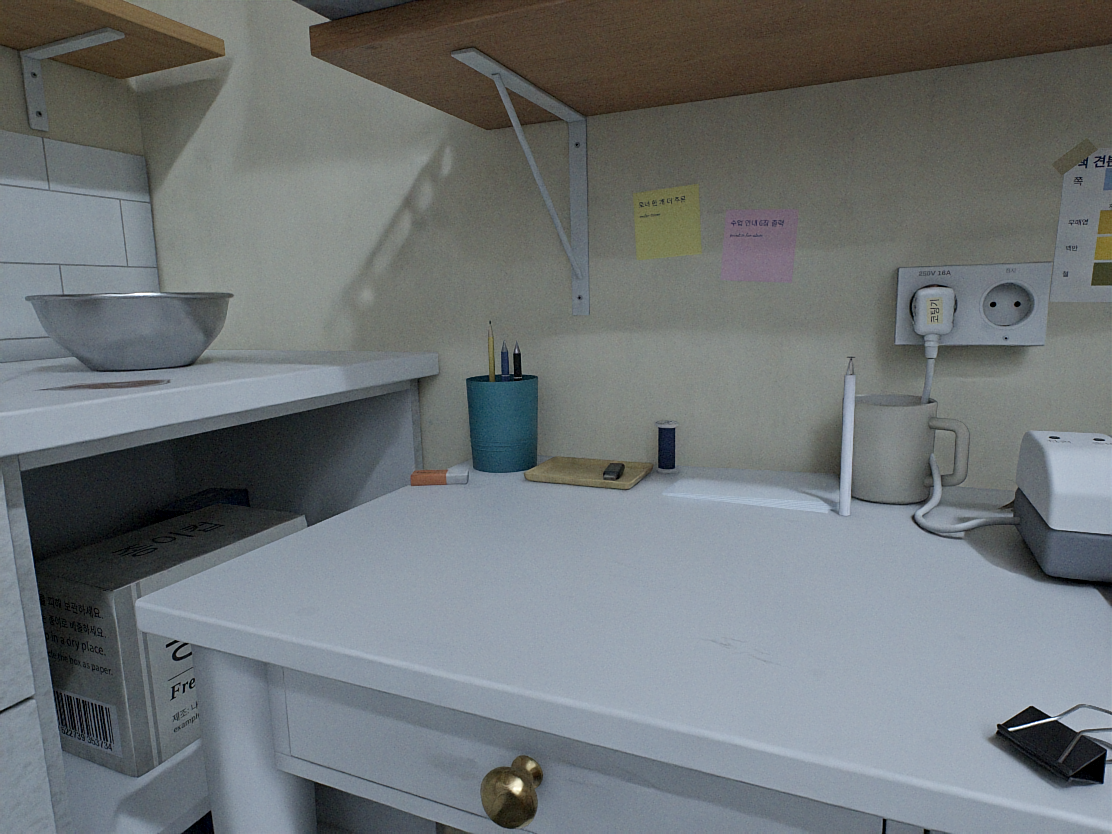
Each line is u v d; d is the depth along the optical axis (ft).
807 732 1.025
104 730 2.316
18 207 3.040
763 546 1.786
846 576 1.584
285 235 3.293
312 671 1.346
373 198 3.061
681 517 2.036
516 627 1.377
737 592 1.513
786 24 1.765
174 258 3.615
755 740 1.010
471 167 2.846
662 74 2.138
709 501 2.187
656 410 2.686
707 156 2.466
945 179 2.187
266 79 3.198
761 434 2.539
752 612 1.416
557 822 1.319
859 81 2.241
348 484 3.268
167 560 2.438
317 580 1.636
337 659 1.314
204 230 3.499
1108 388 2.100
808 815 1.116
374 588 1.582
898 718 1.053
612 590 1.540
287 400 2.240
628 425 2.742
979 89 2.116
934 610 1.405
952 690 1.123
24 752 1.619
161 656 2.343
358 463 3.224
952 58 2.056
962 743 0.992
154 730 2.331
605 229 2.657
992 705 1.080
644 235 2.597
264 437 3.441
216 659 1.578
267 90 3.205
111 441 1.837
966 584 1.525
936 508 2.061
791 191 2.372
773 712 1.076
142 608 1.531
